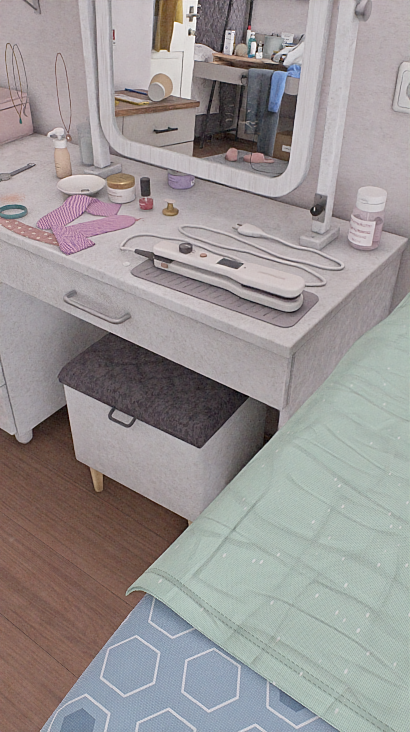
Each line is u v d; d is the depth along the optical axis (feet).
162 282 3.643
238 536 1.809
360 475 2.021
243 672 1.525
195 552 1.755
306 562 1.759
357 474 2.024
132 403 4.534
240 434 4.927
